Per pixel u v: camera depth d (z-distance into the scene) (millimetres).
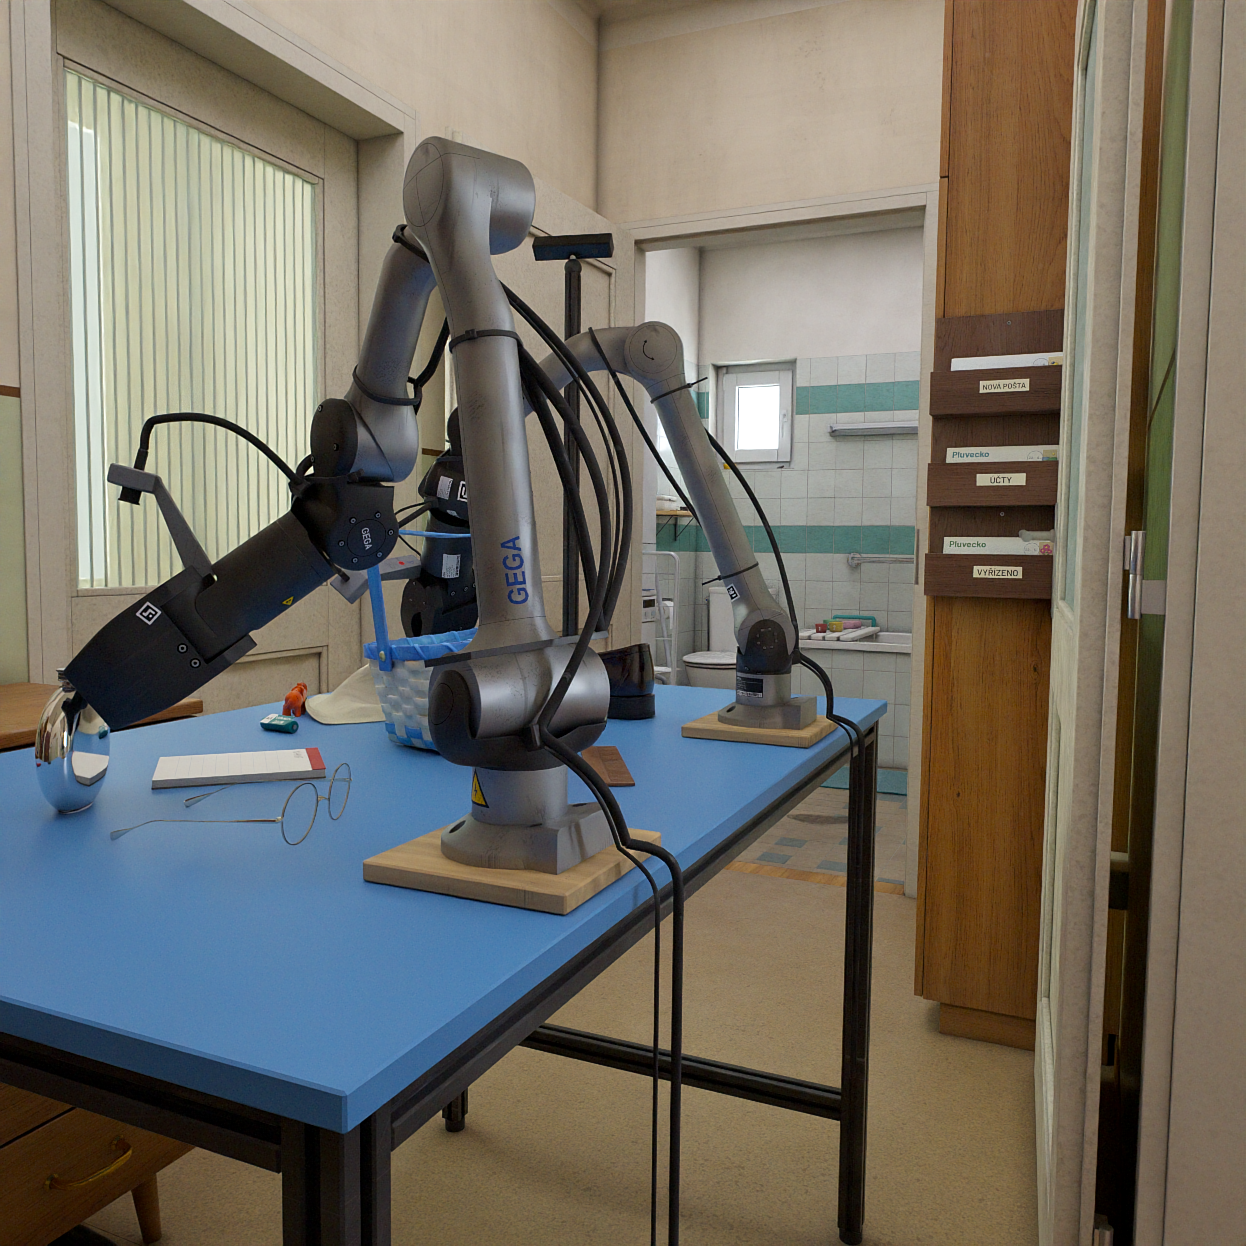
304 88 2197
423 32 2484
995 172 2050
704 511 1201
